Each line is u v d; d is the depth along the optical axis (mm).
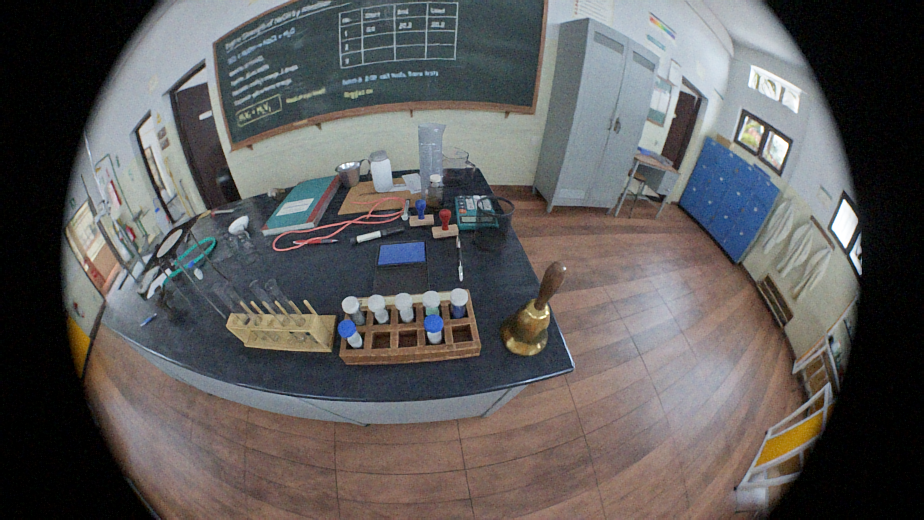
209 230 555
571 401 944
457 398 468
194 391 627
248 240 513
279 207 603
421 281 438
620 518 414
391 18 1051
